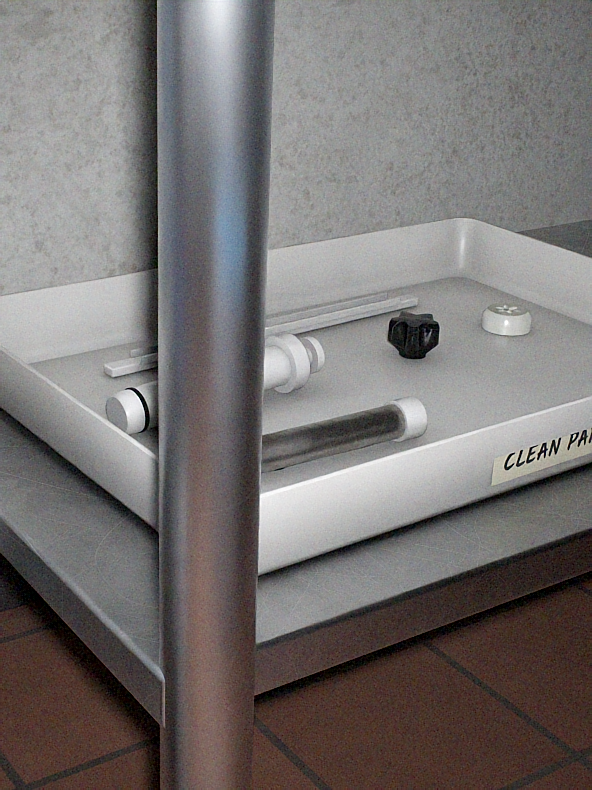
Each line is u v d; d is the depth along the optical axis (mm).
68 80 884
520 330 875
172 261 440
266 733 872
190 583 483
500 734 880
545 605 1034
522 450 654
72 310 815
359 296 942
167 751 520
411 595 574
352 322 890
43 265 920
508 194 1155
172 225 435
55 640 964
